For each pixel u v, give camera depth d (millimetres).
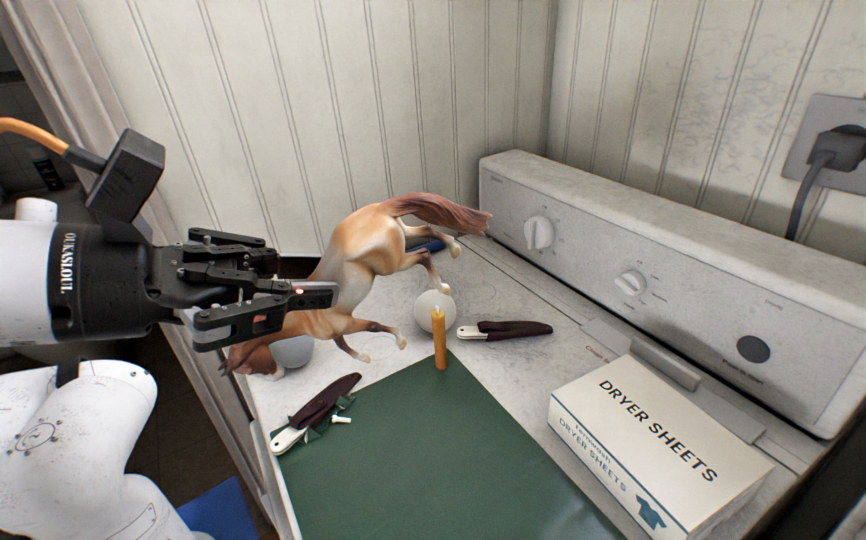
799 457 477
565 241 741
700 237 557
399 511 453
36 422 400
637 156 826
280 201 747
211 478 1492
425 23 742
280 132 697
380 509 455
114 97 557
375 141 790
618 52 789
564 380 592
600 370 526
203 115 630
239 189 702
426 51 765
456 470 488
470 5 771
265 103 666
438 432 533
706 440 437
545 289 776
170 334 901
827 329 444
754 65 616
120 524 425
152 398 491
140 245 263
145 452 1598
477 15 786
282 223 766
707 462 417
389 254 340
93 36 532
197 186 668
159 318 267
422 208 341
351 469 497
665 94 740
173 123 615
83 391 433
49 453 376
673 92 727
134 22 546
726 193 708
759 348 508
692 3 658
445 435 528
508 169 824
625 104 812
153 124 603
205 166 661
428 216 349
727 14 624
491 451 506
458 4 758
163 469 1533
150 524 460
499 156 888
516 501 454
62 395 428
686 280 565
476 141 911
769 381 515
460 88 834
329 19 661
